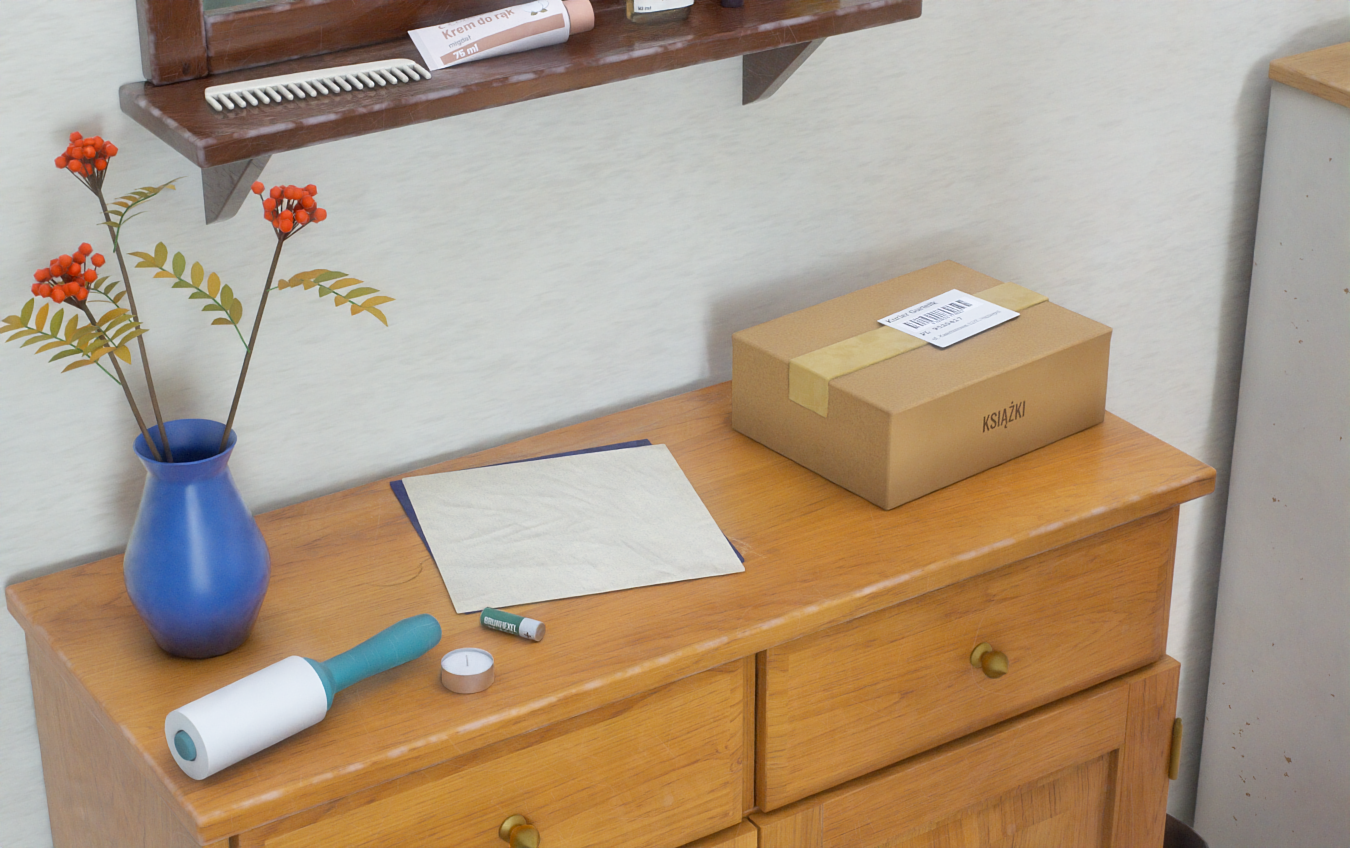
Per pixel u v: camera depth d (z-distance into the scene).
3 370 1.913
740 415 2.176
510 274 2.136
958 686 2.058
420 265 2.083
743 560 1.982
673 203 2.202
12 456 1.944
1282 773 2.770
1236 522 2.734
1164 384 2.642
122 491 2.009
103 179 1.802
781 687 1.948
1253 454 2.685
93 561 2.018
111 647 1.874
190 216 1.951
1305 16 2.552
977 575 2.025
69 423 1.960
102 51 1.862
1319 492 2.615
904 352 2.114
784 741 1.971
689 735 1.911
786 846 2.012
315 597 1.938
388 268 2.067
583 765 1.863
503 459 2.143
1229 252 2.621
